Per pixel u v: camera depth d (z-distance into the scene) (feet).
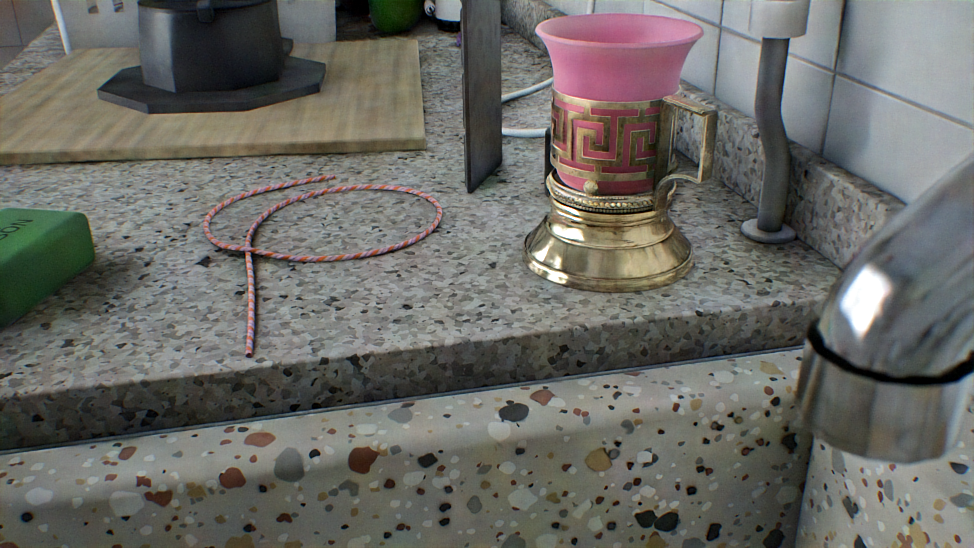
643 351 1.602
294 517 1.377
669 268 1.689
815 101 1.850
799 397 0.464
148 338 1.528
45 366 1.450
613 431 1.443
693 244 1.855
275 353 1.479
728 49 2.183
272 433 1.393
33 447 1.423
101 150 2.356
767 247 1.838
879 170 1.673
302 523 1.385
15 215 1.732
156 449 1.359
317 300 1.648
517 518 1.476
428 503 1.422
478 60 2.060
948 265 0.404
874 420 0.424
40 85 2.969
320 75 2.927
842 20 1.738
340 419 1.424
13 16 9.362
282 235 1.920
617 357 1.595
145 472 1.312
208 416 1.465
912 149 1.579
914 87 1.555
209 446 1.365
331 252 1.838
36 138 2.438
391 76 3.031
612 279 1.656
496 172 2.266
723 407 1.476
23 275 1.580
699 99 2.249
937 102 1.505
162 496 1.310
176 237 1.916
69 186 2.207
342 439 1.377
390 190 2.158
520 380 1.570
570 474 1.461
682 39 1.518
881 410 0.421
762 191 1.855
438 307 1.618
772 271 1.737
